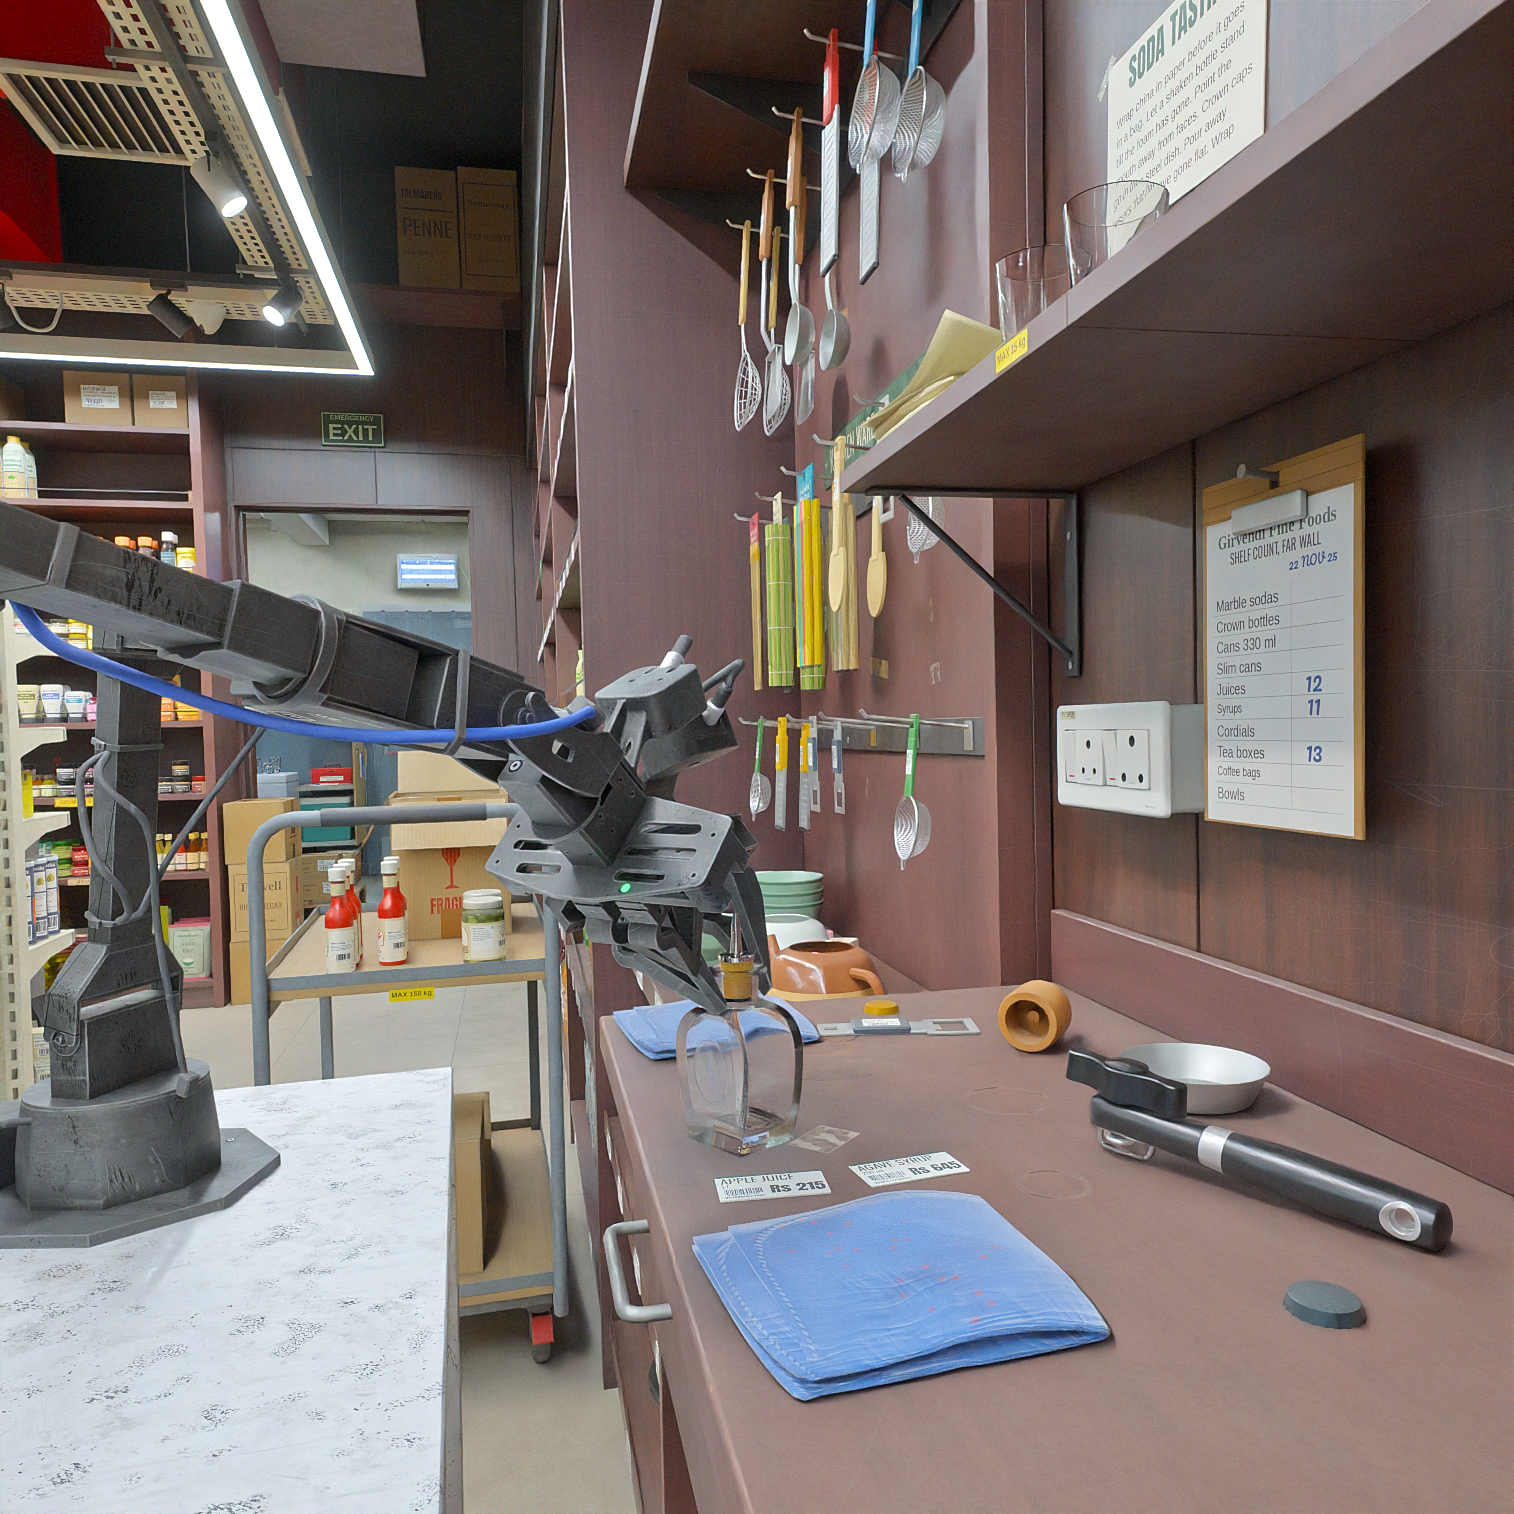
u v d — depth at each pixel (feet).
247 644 1.379
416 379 17.798
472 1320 7.416
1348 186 1.545
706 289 6.541
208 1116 2.955
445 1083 3.716
